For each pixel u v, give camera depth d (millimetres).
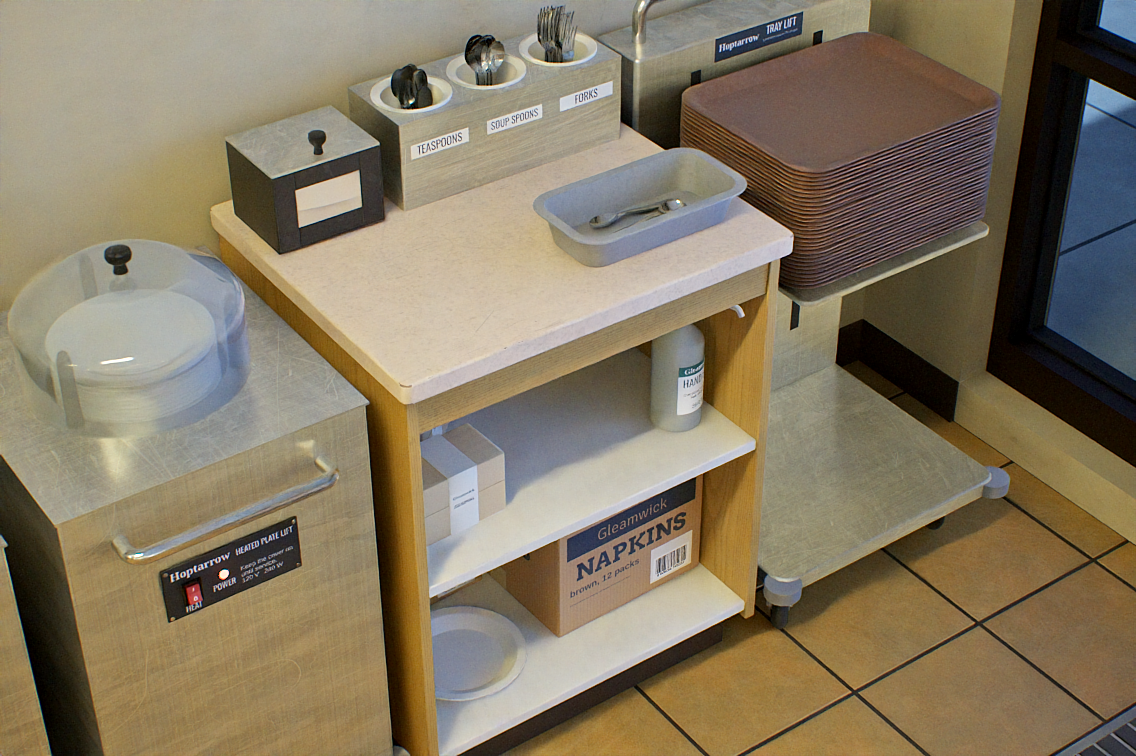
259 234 2868
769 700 3329
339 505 2652
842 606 3530
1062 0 3456
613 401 3213
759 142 3038
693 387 3092
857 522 3476
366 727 2918
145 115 2842
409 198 2937
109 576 2467
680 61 3216
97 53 2746
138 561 2416
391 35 3038
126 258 2524
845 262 3108
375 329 2676
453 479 2865
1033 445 3821
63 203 2832
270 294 2894
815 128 3117
